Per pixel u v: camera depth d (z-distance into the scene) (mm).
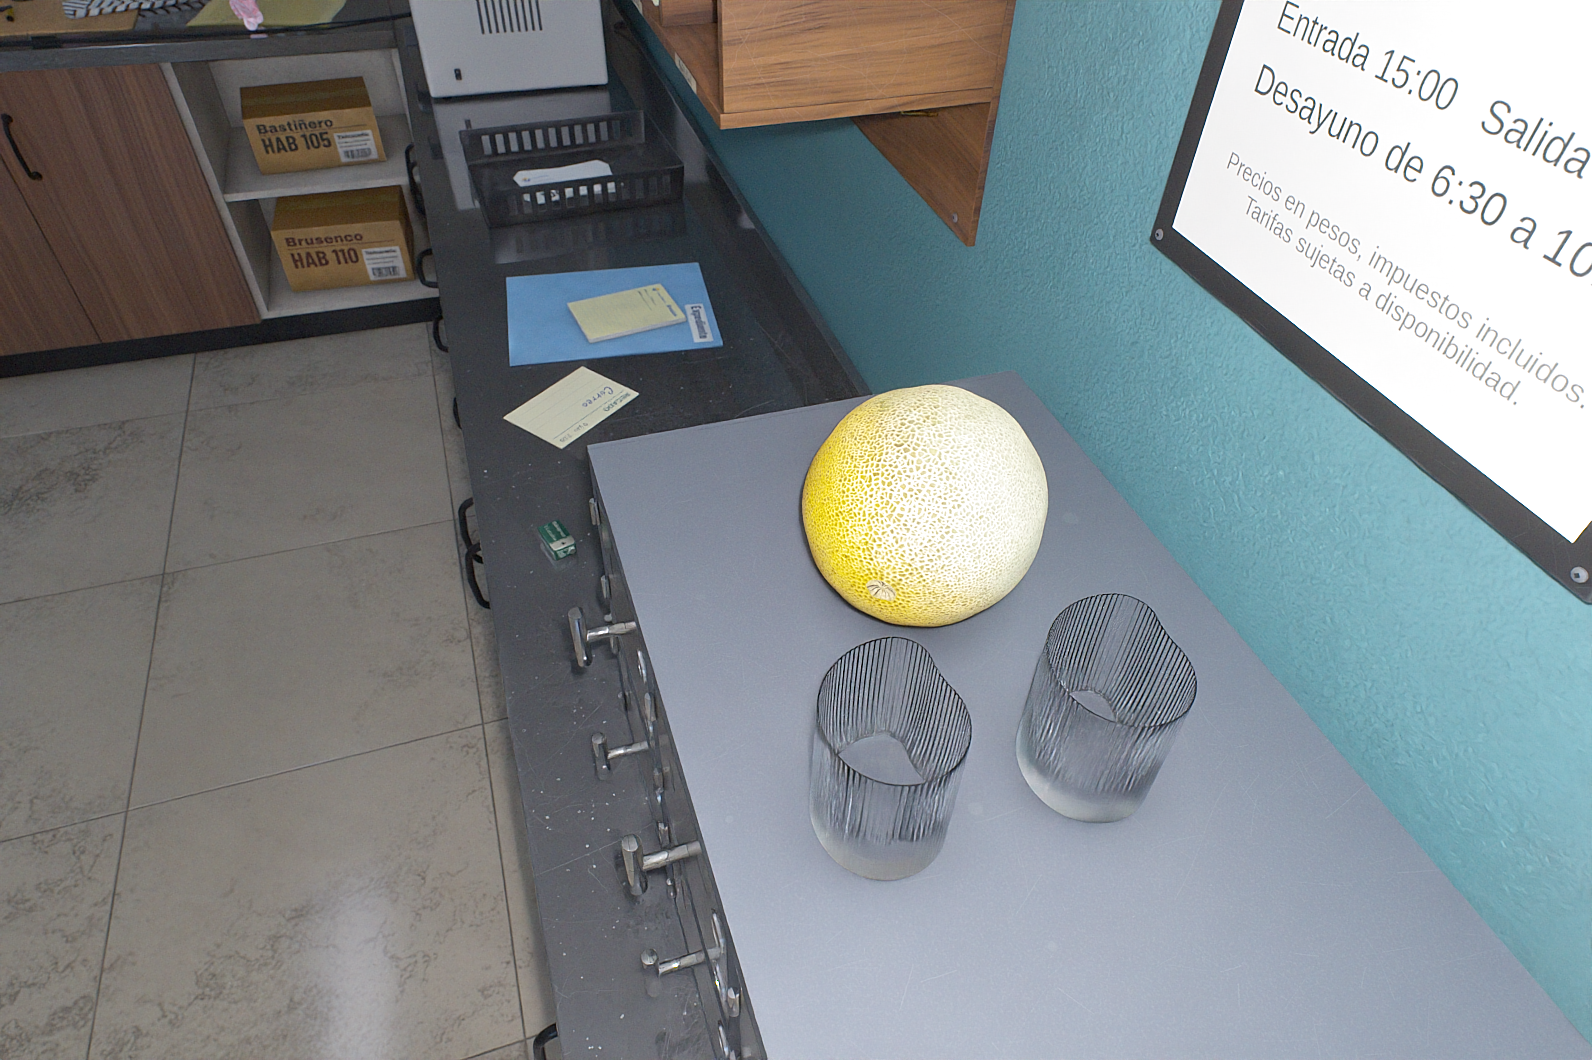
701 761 559
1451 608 524
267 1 2438
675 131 1941
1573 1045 468
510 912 1663
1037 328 855
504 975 1590
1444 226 466
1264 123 554
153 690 1958
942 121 922
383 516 2329
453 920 1650
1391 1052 462
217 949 1606
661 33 899
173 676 1984
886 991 472
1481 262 453
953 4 770
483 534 1160
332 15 2386
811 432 775
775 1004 466
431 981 1580
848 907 501
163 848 1725
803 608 643
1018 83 808
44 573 2167
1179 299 675
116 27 2263
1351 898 514
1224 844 533
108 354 2692
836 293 1316
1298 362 565
